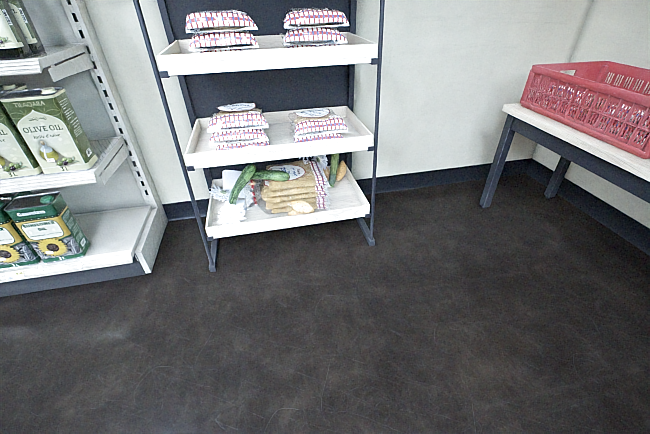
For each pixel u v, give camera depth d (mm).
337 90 1473
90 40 1120
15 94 945
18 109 930
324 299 1242
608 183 1554
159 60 937
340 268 1377
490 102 1698
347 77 1448
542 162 1917
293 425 885
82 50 1099
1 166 1009
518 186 1910
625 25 1381
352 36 1265
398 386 967
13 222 1118
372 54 1059
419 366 1017
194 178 1582
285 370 1013
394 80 1516
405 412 907
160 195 1595
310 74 1406
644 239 1428
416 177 1876
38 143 995
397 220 1651
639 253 1422
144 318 1181
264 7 1226
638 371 988
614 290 1253
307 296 1255
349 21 1310
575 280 1299
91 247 1284
